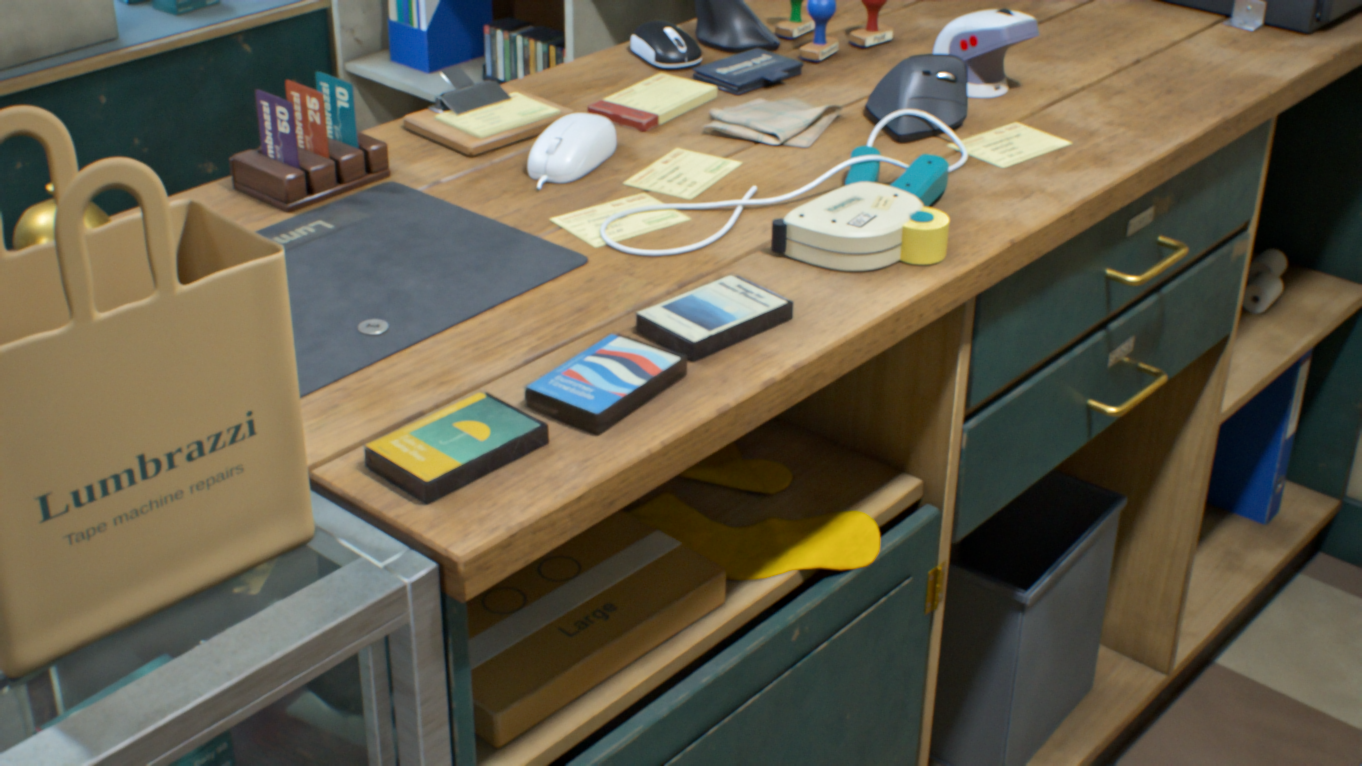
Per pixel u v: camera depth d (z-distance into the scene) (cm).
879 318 139.3
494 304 139.6
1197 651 240.6
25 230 142.0
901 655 166.9
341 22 344.4
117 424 96.8
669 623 141.9
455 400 126.4
